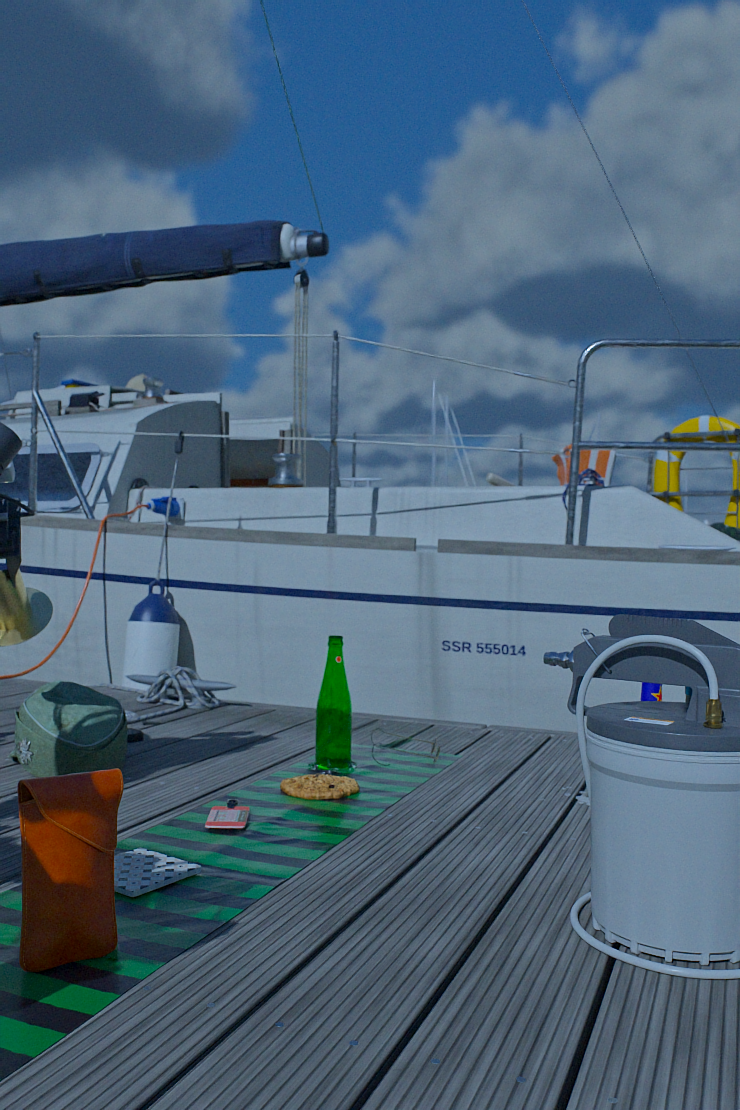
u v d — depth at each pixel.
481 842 1.142
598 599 2.396
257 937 0.845
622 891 0.828
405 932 0.865
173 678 2.073
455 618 2.472
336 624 2.546
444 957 0.811
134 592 2.699
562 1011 0.716
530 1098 0.596
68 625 2.606
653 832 0.805
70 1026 0.670
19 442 1.194
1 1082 0.595
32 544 2.801
